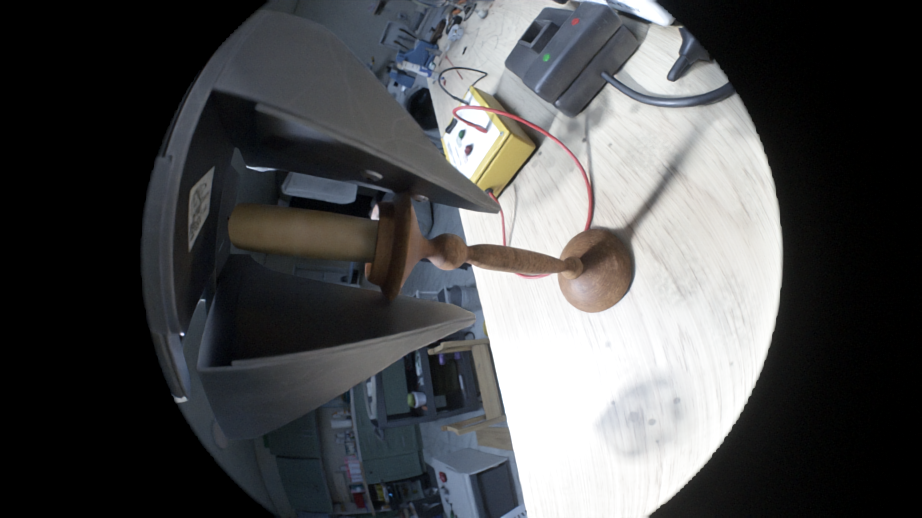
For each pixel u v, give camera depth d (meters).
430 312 0.071
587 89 0.137
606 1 0.086
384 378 2.770
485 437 1.475
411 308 0.071
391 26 1.831
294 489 1.393
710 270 0.078
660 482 0.058
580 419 0.131
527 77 0.146
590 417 0.125
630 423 0.098
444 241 0.084
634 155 0.121
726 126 0.058
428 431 2.410
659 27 0.072
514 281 0.217
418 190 0.064
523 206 0.217
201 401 0.862
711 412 0.055
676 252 0.097
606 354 0.128
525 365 0.189
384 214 0.067
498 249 0.097
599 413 0.120
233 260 0.075
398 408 2.624
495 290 0.241
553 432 0.147
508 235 0.232
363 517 1.667
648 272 0.112
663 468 0.063
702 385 0.067
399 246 0.063
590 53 0.110
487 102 0.225
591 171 0.152
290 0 0.868
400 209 0.067
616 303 0.126
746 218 0.057
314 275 3.547
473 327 1.854
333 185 2.463
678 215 0.096
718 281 0.073
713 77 0.052
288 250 0.059
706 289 0.079
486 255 0.094
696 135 0.080
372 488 2.139
